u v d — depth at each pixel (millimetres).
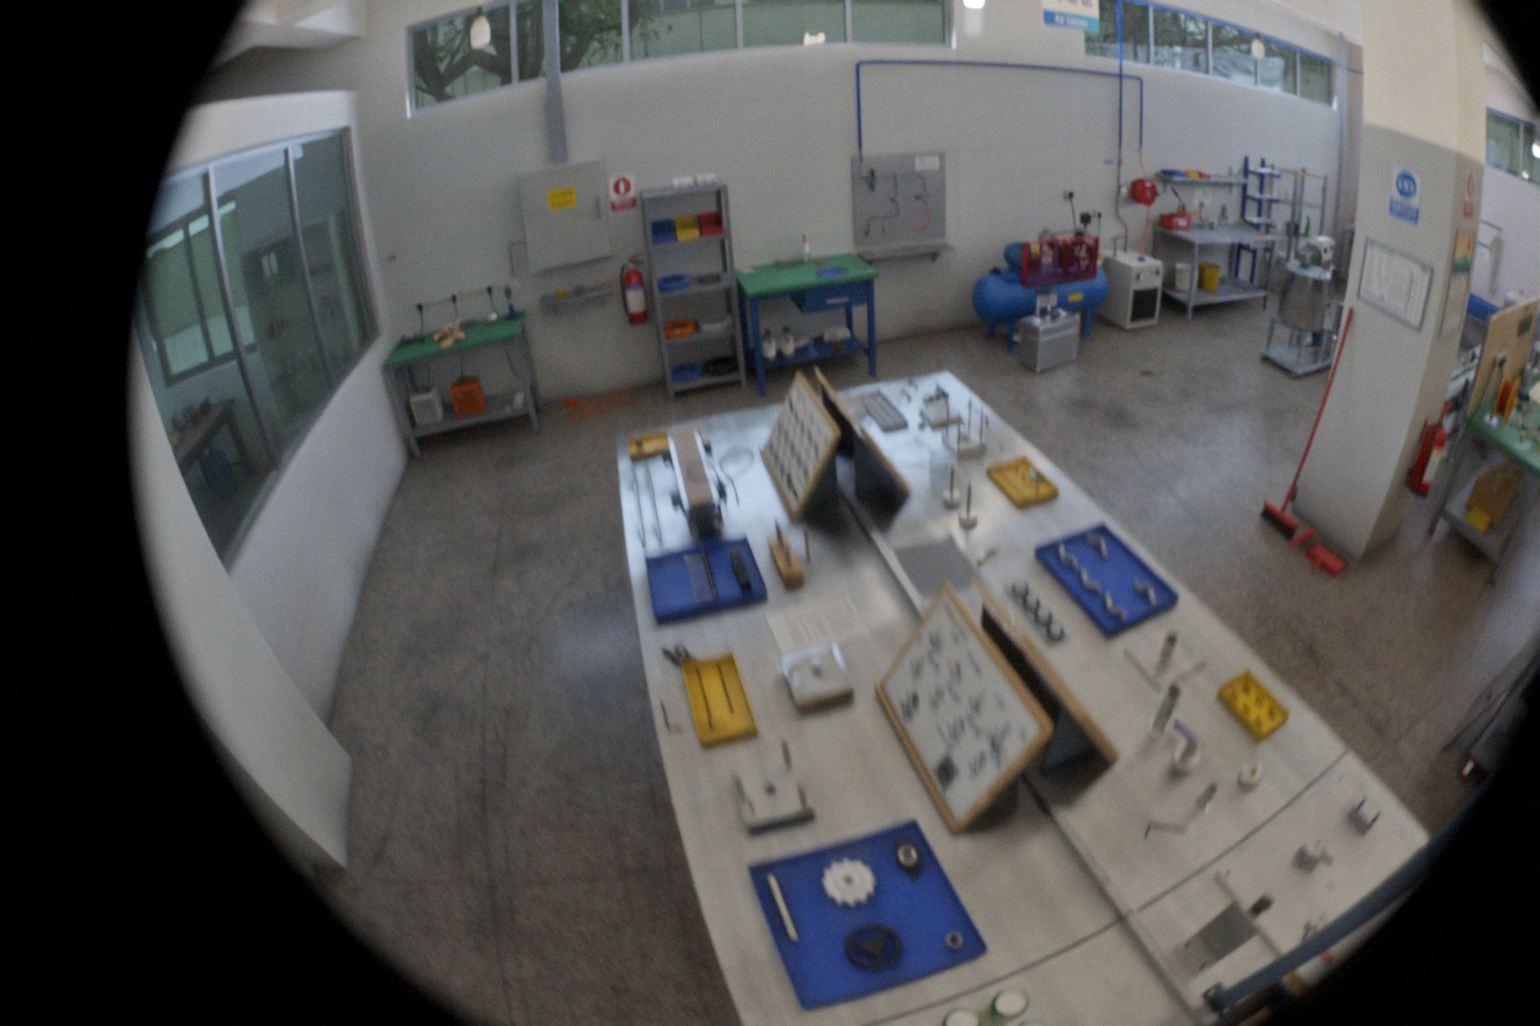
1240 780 1169
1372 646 2351
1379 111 2229
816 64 4577
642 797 2070
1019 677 1578
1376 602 2597
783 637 1740
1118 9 5064
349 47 3157
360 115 3442
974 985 851
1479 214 2139
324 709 2059
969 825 1205
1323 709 2123
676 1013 1276
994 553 2020
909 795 1288
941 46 4888
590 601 3027
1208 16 5492
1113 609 1731
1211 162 6184
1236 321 6124
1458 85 1705
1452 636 2220
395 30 3278
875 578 1946
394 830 1676
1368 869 819
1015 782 1278
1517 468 2830
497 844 1764
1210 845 1047
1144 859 1058
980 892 1051
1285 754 1210
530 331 4668
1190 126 5906
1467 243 2150
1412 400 2445
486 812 1884
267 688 1463
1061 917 969
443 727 2219
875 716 1496
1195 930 864
